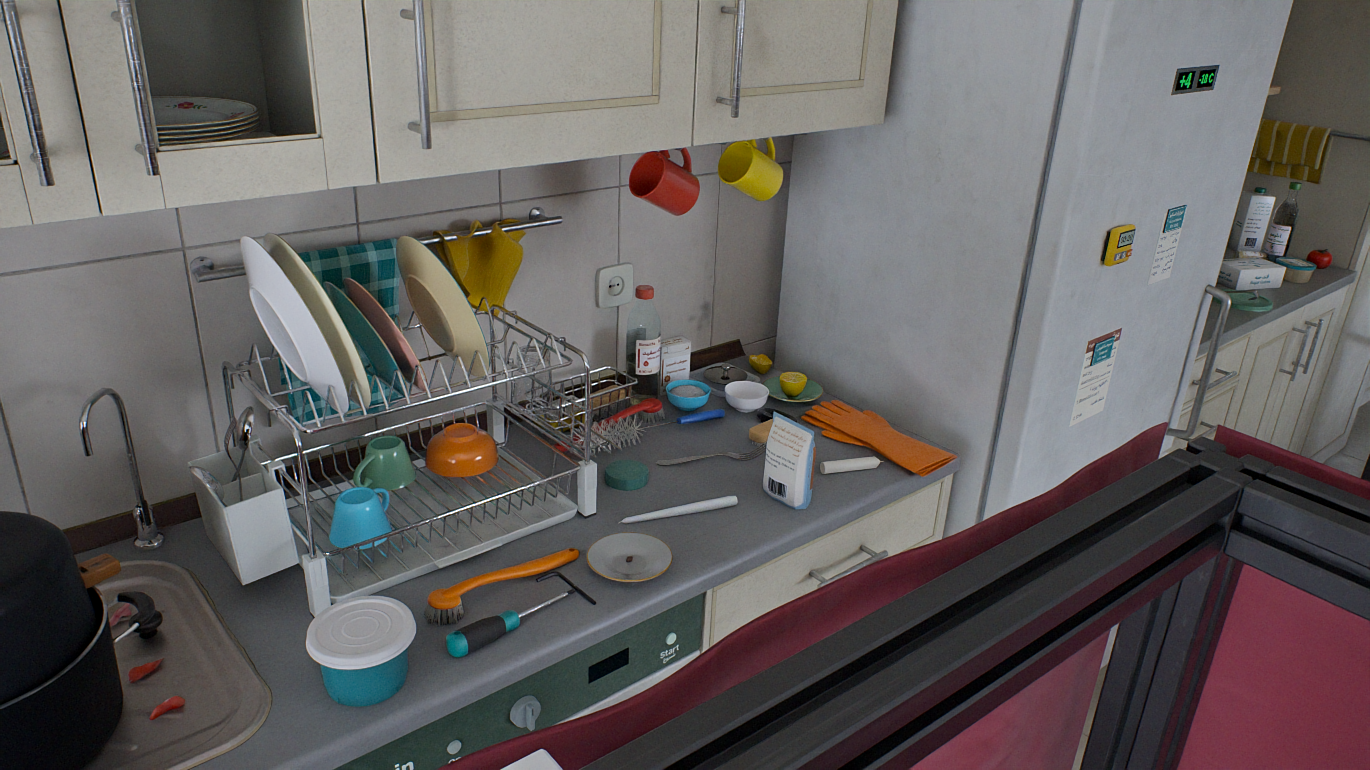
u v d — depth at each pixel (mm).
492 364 1701
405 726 1170
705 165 1980
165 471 1490
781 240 2199
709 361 2153
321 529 1420
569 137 1359
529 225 1698
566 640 1303
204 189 1080
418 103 1204
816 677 350
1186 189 1875
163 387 1447
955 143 1751
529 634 1303
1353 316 3206
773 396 1970
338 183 1173
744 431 1869
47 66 952
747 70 1526
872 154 1895
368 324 1294
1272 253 3038
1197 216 1949
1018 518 468
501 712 1295
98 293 1349
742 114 1550
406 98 1192
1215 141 1886
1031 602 395
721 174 1786
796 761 313
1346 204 3019
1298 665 548
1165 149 1763
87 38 965
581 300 1892
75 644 1043
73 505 1421
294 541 1332
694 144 1508
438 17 1184
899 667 356
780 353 2221
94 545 1438
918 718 368
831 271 2046
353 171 1180
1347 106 2957
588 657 1369
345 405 1295
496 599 1368
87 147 1005
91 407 1274
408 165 1222
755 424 1898
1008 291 1739
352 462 1674
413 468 1557
